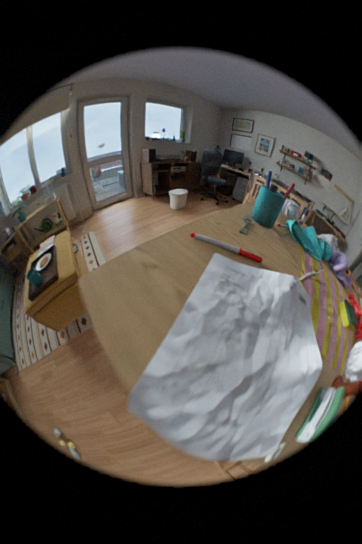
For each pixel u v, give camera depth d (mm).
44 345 494
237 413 58
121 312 131
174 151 1884
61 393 295
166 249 199
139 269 171
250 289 157
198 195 2402
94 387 439
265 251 216
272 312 133
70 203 1276
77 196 1367
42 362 391
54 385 312
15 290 683
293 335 109
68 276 504
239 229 257
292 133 745
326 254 218
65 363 482
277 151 1336
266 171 1862
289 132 780
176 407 68
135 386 80
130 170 1819
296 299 125
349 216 651
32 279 358
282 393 58
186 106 1163
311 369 53
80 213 1548
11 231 647
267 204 238
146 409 65
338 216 883
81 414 240
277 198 212
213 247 209
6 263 701
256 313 136
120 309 133
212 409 66
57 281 467
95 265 1078
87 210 1643
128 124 1067
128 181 1932
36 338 496
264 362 95
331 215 1087
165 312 136
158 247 201
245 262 192
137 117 960
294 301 124
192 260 187
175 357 104
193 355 106
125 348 105
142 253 191
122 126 1034
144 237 1375
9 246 570
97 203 1807
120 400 423
